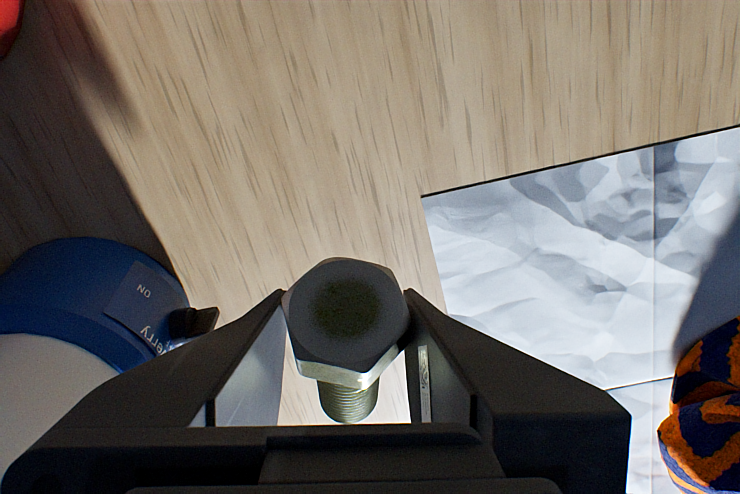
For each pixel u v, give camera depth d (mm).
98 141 244
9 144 244
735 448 311
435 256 279
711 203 267
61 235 268
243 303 291
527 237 274
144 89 233
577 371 321
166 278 271
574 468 81
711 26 226
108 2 216
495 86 236
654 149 252
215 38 224
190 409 80
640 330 306
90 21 219
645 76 236
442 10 221
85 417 77
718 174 260
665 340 310
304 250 275
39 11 217
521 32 226
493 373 95
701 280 290
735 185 263
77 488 69
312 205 263
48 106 236
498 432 79
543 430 80
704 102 242
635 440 352
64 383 205
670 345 312
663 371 322
